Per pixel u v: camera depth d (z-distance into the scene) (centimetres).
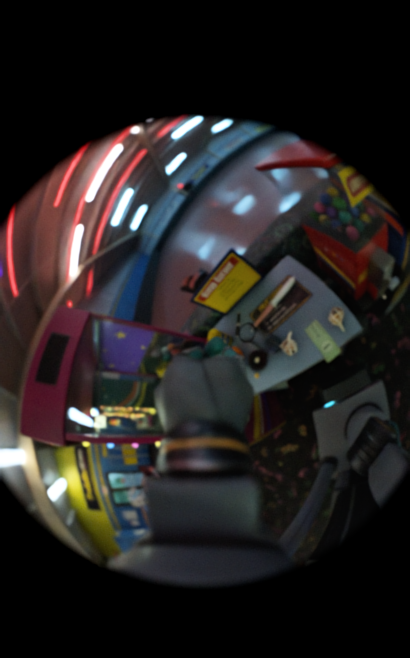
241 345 68.6
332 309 31.0
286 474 88.6
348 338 28.1
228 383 9.3
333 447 25.0
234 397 8.8
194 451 5.4
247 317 67.7
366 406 19.0
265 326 58.1
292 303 47.5
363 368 49.3
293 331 46.7
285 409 116.7
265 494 93.9
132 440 42.3
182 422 7.7
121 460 351.0
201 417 7.6
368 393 20.2
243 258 49.8
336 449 23.7
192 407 7.9
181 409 7.9
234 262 51.3
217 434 6.3
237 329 71.9
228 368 10.0
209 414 7.7
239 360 17.0
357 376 52.3
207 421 7.4
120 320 68.7
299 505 55.1
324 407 34.2
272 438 118.6
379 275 12.9
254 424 84.8
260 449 125.5
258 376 57.3
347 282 30.3
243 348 67.2
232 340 74.0
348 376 59.2
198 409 7.8
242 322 70.1
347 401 26.5
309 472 70.5
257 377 57.6
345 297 75.2
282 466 96.6
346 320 28.7
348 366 72.5
